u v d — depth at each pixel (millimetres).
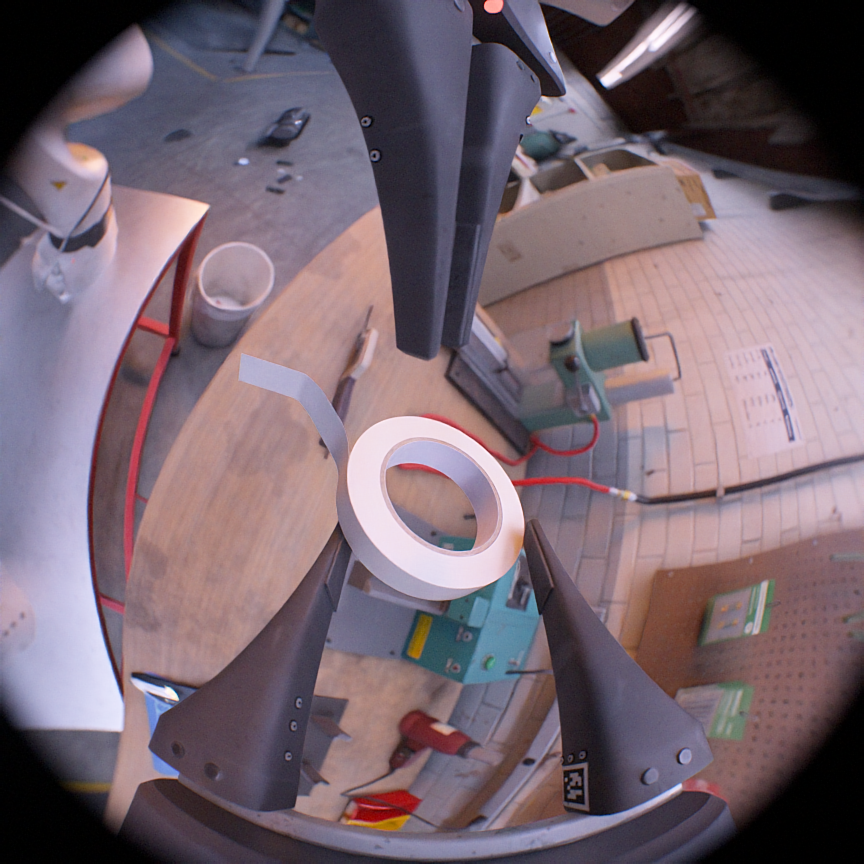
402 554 95
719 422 535
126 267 268
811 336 223
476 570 103
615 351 560
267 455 423
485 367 755
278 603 391
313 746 325
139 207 241
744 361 501
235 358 400
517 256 1364
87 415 238
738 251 535
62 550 148
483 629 438
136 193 215
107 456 714
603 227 1031
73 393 210
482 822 206
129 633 191
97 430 262
